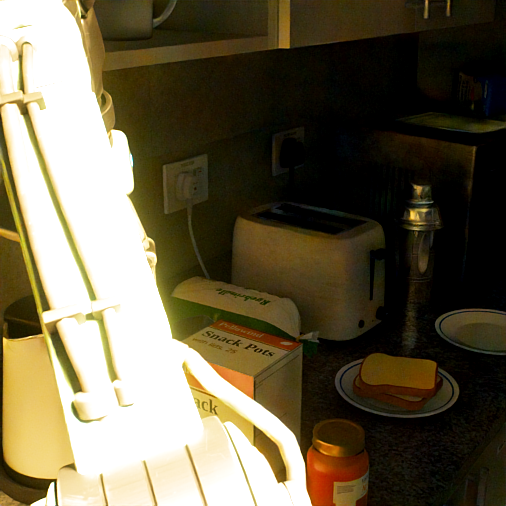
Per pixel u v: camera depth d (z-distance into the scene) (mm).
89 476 223
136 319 248
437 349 1338
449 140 1543
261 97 1576
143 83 1291
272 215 1426
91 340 245
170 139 1374
